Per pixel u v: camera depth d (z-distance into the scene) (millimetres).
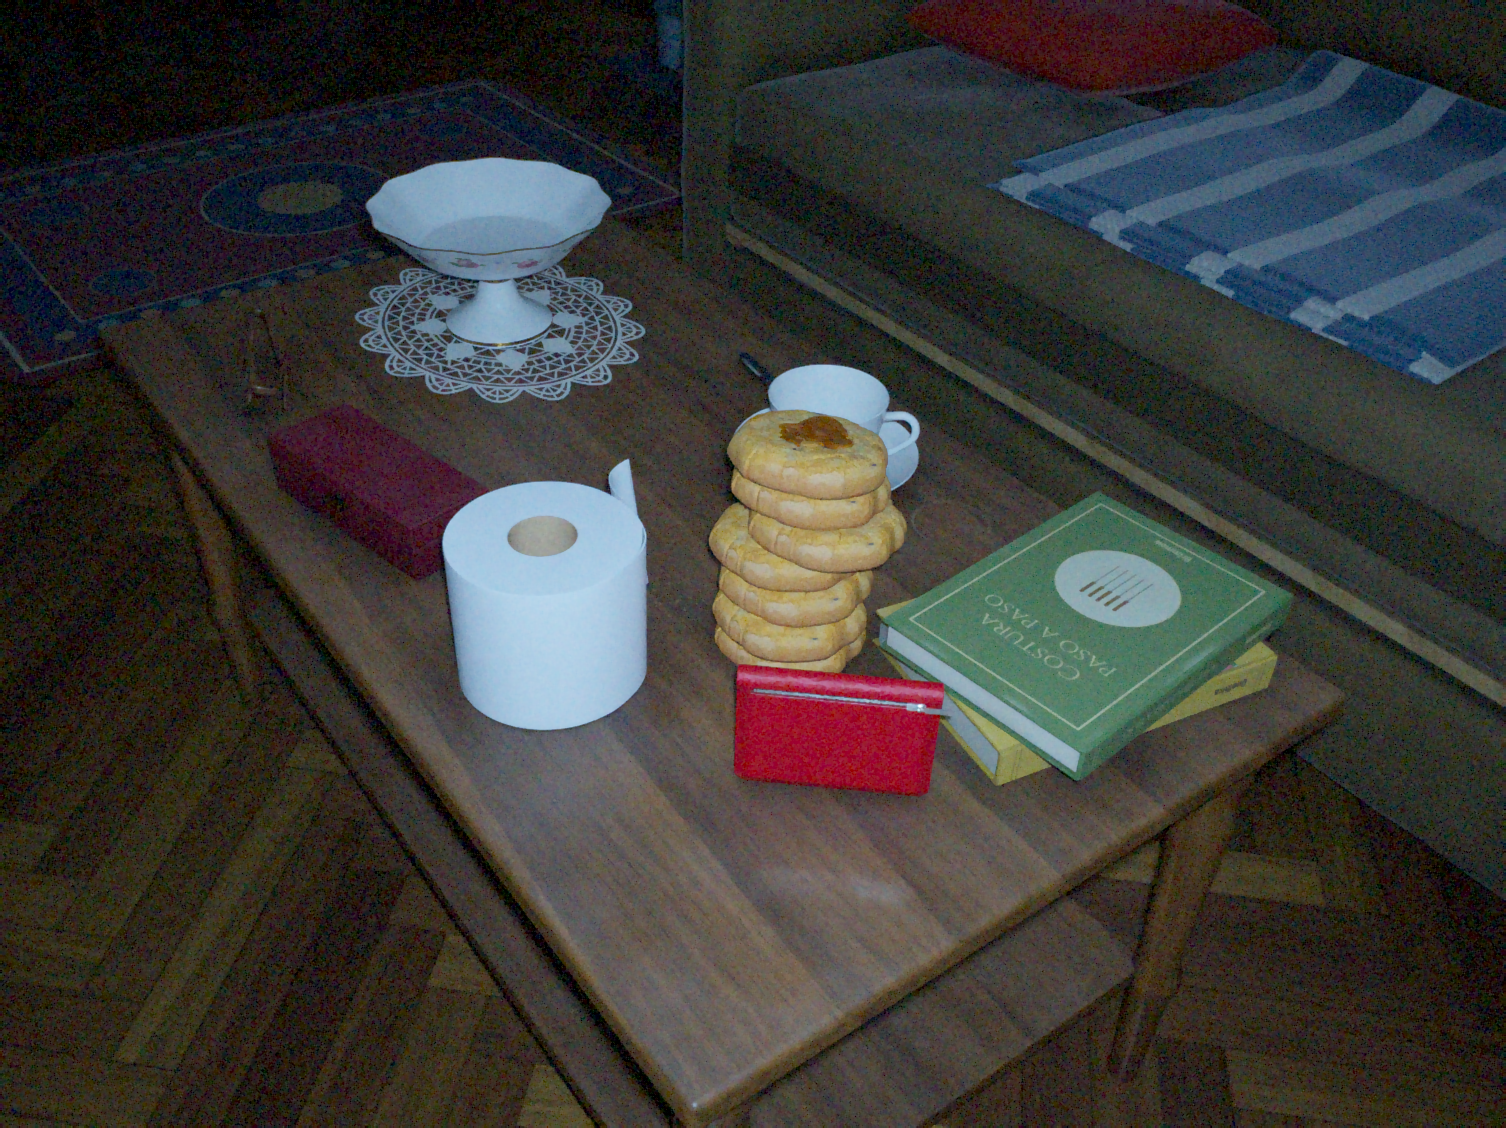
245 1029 1140
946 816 786
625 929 716
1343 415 1194
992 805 793
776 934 717
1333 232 1374
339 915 1235
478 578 780
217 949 1202
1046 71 1693
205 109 2811
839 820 780
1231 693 865
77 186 2469
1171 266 1339
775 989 690
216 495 1028
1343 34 1752
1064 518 939
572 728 832
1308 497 1246
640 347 1209
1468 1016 1191
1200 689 846
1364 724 1278
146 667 1484
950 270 1524
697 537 989
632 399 1138
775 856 758
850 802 792
